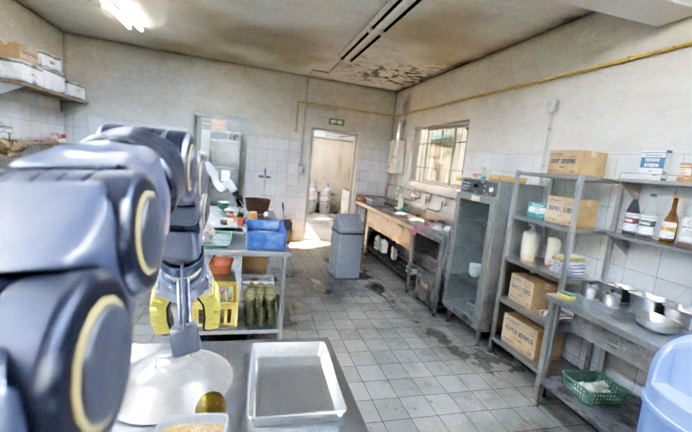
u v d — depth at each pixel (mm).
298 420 956
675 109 2339
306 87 6277
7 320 79
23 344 77
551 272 2698
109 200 122
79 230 104
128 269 124
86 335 88
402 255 5906
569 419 2433
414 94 6026
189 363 1076
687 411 1259
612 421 2149
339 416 984
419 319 3772
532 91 3493
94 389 88
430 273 4408
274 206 6438
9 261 91
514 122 3704
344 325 3444
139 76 5558
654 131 2442
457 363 2975
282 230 2996
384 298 4265
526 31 3410
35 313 81
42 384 76
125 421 908
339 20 3618
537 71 3449
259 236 2655
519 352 2941
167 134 225
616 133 2681
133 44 5410
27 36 4450
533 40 3524
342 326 3419
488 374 2861
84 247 102
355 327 3428
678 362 1380
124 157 151
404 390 2534
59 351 79
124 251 121
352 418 1013
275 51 4949
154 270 146
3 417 70
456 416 2324
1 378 72
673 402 1300
